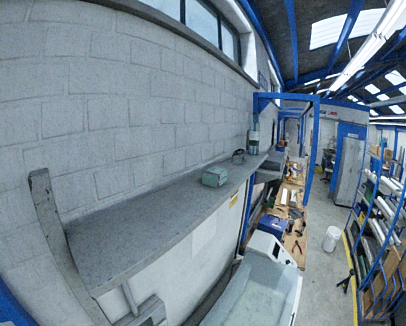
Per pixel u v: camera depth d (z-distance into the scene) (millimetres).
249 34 1209
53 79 216
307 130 3731
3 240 141
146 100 410
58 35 197
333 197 3185
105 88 313
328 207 2948
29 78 174
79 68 255
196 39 495
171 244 251
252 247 897
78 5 204
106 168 347
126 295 312
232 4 830
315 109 761
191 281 634
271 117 2056
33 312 156
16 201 176
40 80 194
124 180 387
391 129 3320
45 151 226
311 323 788
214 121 710
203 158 672
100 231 253
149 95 417
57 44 202
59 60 217
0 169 147
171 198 395
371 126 5773
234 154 664
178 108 512
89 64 271
